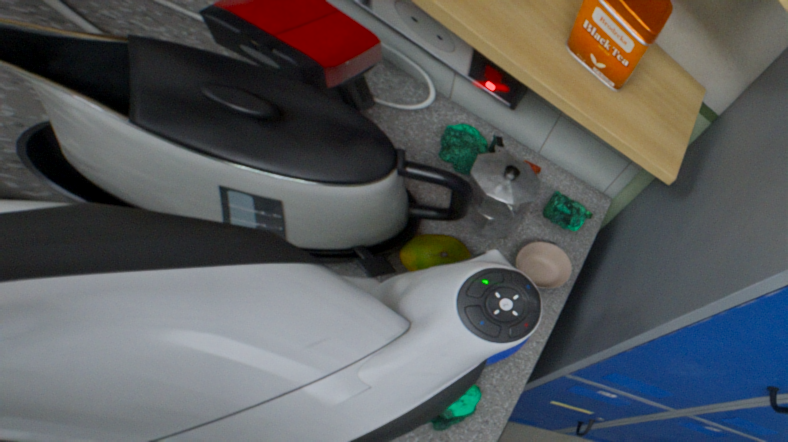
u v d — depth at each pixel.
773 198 0.459
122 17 0.712
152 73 0.525
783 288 0.404
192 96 0.527
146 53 0.529
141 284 0.294
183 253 0.304
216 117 0.526
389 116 0.797
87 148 0.571
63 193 0.625
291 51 0.623
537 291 0.406
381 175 0.573
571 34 0.551
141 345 0.299
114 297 0.288
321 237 0.643
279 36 0.624
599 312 0.783
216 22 0.607
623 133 0.587
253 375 0.313
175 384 0.305
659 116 0.642
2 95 0.656
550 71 0.540
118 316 0.292
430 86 0.827
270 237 0.334
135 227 0.304
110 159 0.569
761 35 0.647
